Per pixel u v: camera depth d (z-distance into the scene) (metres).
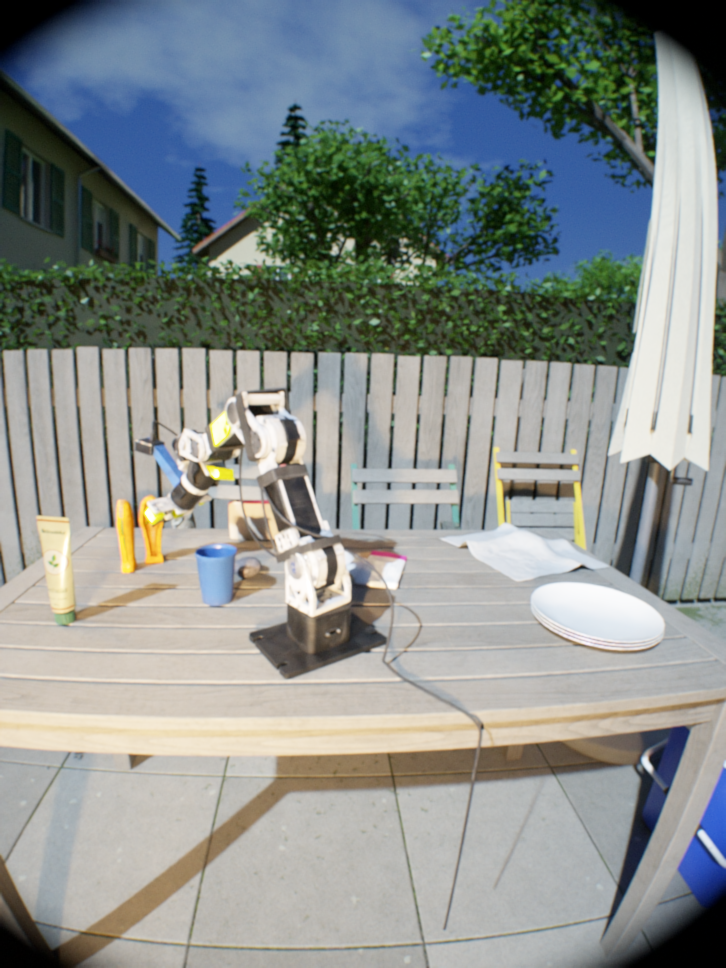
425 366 2.124
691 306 1.214
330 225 9.517
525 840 1.160
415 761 1.447
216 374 2.086
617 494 2.313
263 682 0.643
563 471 2.190
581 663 0.699
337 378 2.116
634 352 1.416
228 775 1.366
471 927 0.936
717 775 0.695
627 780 1.344
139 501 2.195
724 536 2.403
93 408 2.088
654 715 0.666
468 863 1.100
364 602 0.882
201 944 0.881
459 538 1.245
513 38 6.858
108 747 0.605
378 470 1.772
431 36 7.655
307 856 1.115
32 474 2.140
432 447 2.209
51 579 0.738
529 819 1.226
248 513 1.159
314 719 0.576
